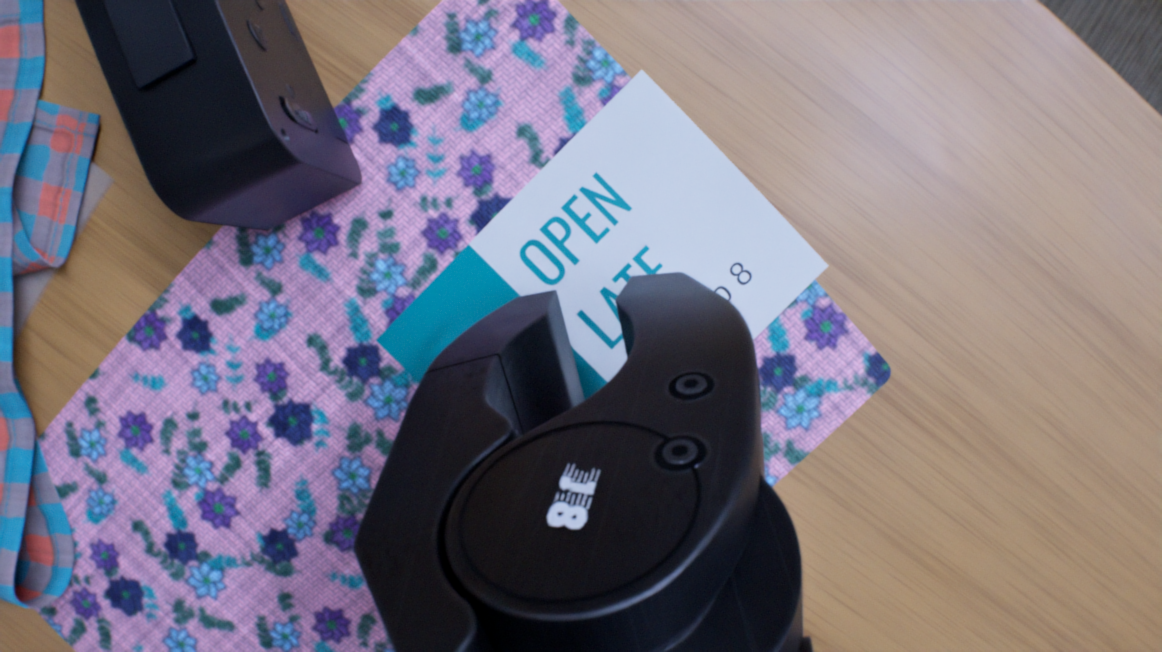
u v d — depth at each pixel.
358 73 0.235
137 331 0.244
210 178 0.169
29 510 0.250
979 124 0.238
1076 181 0.241
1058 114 0.238
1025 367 0.249
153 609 0.257
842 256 0.244
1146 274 0.245
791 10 0.233
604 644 0.084
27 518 0.251
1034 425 0.252
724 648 0.086
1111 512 0.257
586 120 0.236
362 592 0.256
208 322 0.243
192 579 0.255
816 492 0.254
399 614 0.087
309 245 0.240
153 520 0.252
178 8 0.162
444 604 0.087
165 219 0.240
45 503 0.250
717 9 0.233
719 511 0.091
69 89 0.234
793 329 0.245
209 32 0.163
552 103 0.235
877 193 0.241
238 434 0.248
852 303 0.246
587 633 0.082
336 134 0.223
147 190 0.239
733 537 0.094
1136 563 0.259
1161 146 0.239
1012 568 0.259
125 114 0.165
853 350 0.246
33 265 0.232
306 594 0.256
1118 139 0.239
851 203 0.241
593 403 0.119
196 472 0.250
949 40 0.234
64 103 0.235
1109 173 0.240
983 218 0.242
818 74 0.236
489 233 0.239
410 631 0.084
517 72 0.234
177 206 0.171
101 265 0.242
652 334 0.137
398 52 0.233
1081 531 0.257
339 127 0.231
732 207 0.238
